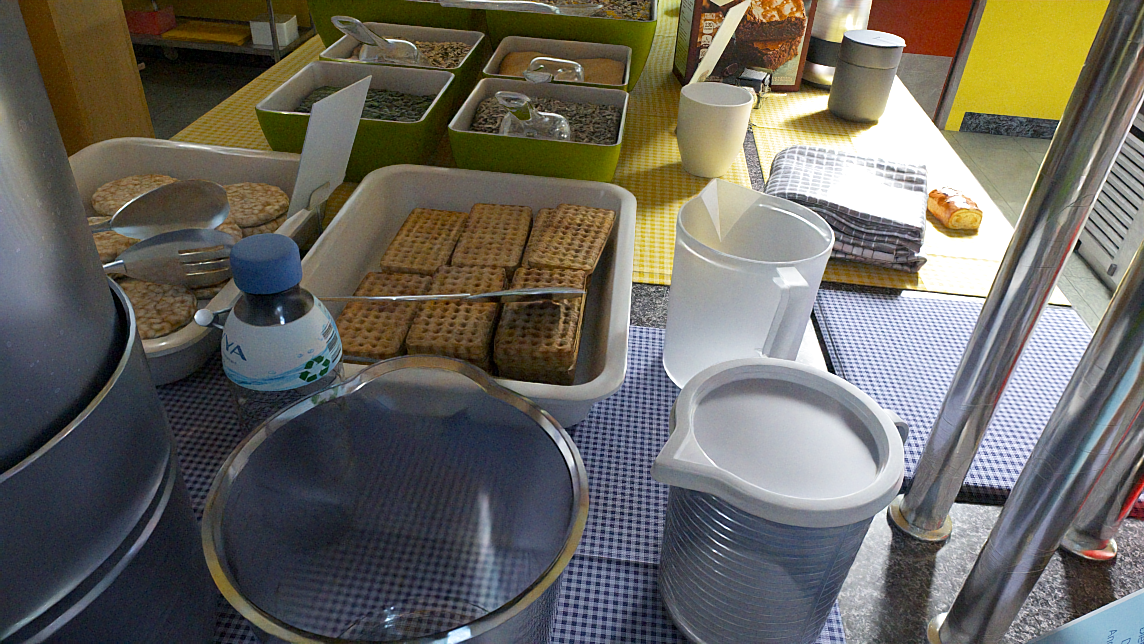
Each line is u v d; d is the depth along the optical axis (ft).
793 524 1.185
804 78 4.448
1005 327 1.470
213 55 13.303
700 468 1.233
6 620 0.989
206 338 2.066
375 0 3.958
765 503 1.187
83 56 6.406
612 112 3.236
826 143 3.755
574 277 2.232
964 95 12.396
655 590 1.618
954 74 12.289
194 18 12.723
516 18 3.906
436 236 2.590
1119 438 1.180
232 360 1.356
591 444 1.963
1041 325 2.492
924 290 2.672
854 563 1.708
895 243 2.677
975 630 1.456
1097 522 1.713
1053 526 1.284
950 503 1.731
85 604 1.081
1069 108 1.282
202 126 3.485
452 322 2.059
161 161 2.858
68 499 1.015
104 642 1.139
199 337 1.932
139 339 1.215
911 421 2.068
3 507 0.934
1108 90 1.221
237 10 12.858
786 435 1.346
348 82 3.441
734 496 1.211
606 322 2.130
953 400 1.605
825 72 4.353
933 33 12.115
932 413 2.105
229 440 1.904
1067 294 8.597
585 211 2.615
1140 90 1.214
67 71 6.289
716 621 1.399
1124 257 8.066
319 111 2.110
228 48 11.577
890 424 1.347
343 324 2.125
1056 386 2.244
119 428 1.096
